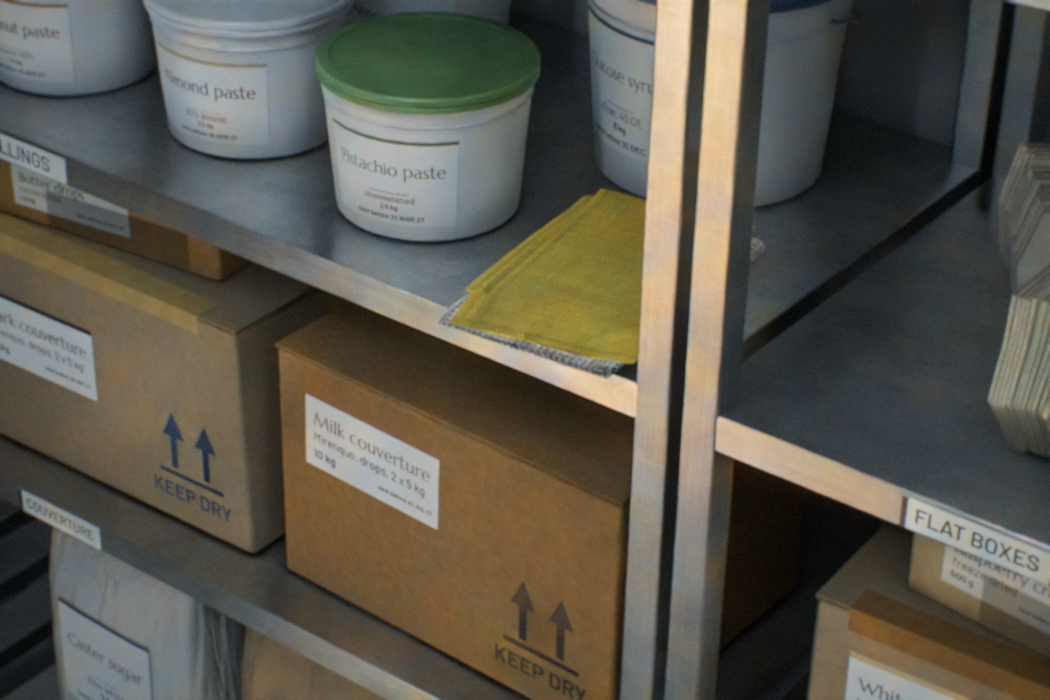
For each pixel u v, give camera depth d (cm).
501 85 173.5
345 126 175.9
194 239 200.6
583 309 167.3
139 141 193.9
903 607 167.2
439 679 192.2
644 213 181.0
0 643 261.0
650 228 154.3
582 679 184.2
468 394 186.2
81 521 211.9
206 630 228.9
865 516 214.3
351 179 178.4
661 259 154.8
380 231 179.2
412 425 185.4
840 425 156.9
